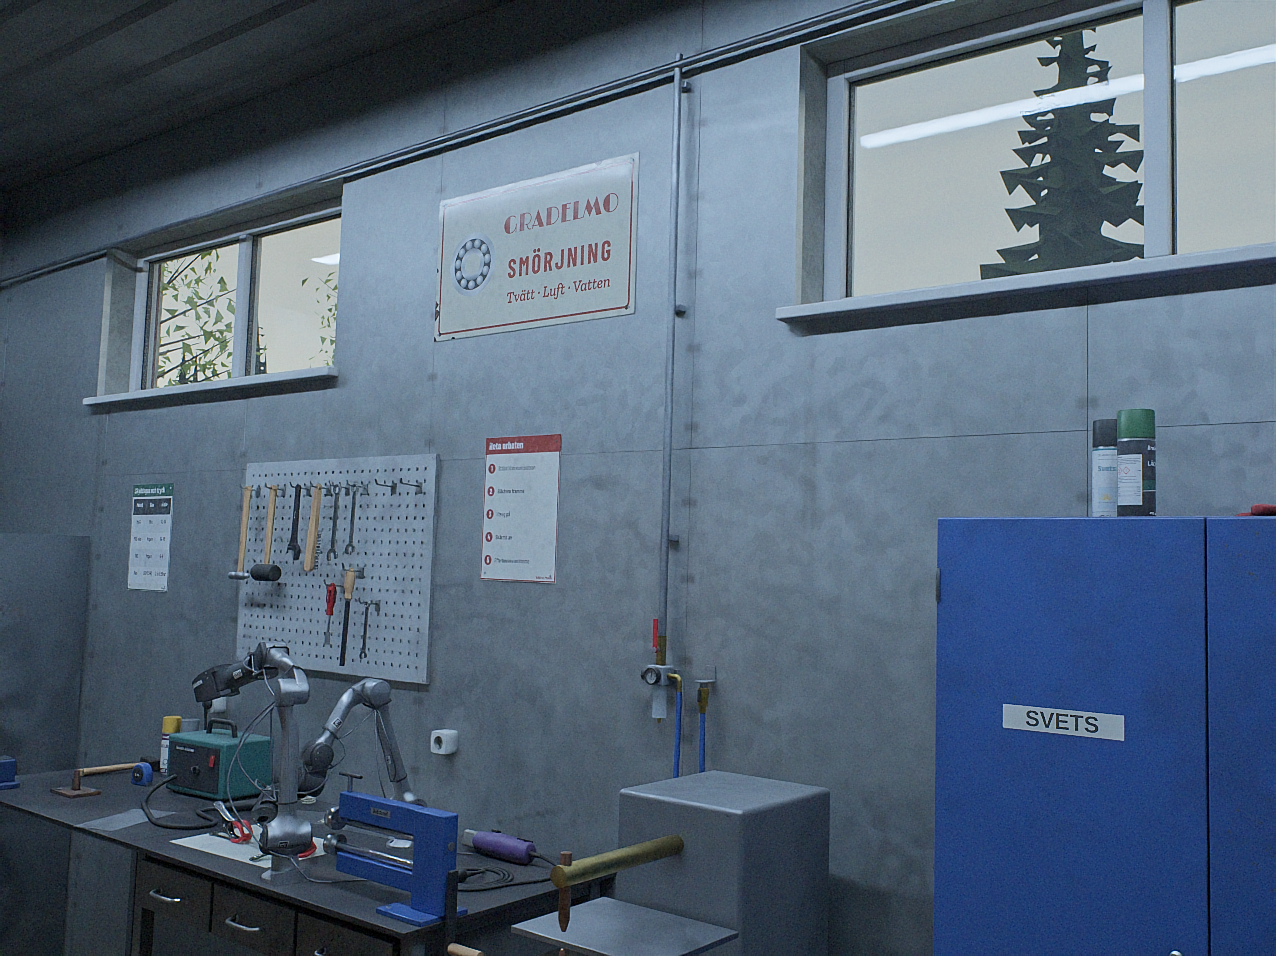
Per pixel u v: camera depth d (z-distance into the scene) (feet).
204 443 14.565
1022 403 8.214
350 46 12.929
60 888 15.614
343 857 9.191
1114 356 7.853
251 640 13.523
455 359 11.860
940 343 8.631
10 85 14.313
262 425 13.834
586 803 10.331
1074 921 6.301
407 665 11.846
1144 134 8.286
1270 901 5.742
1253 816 5.818
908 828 8.471
